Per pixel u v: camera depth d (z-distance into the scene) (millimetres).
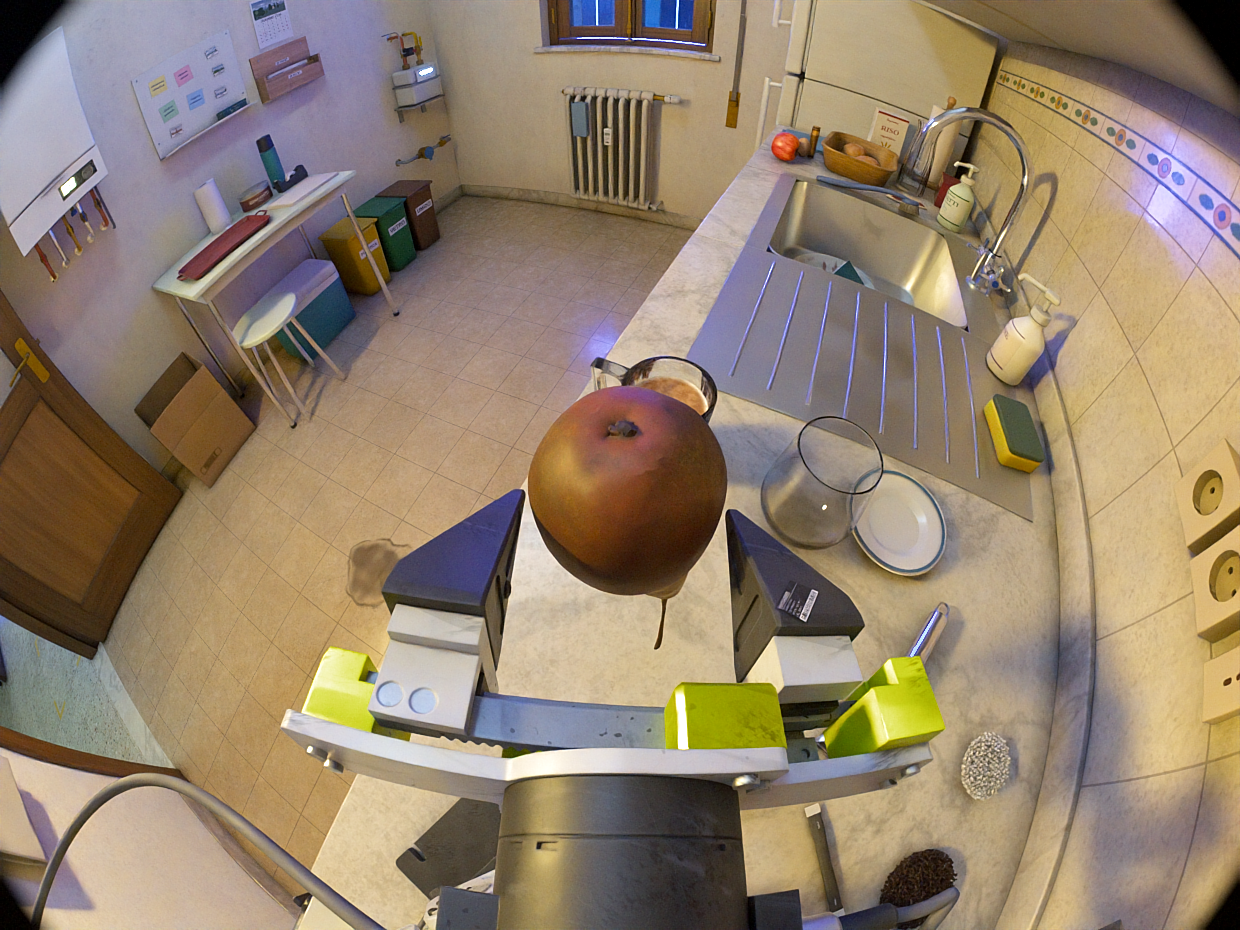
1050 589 357
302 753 995
